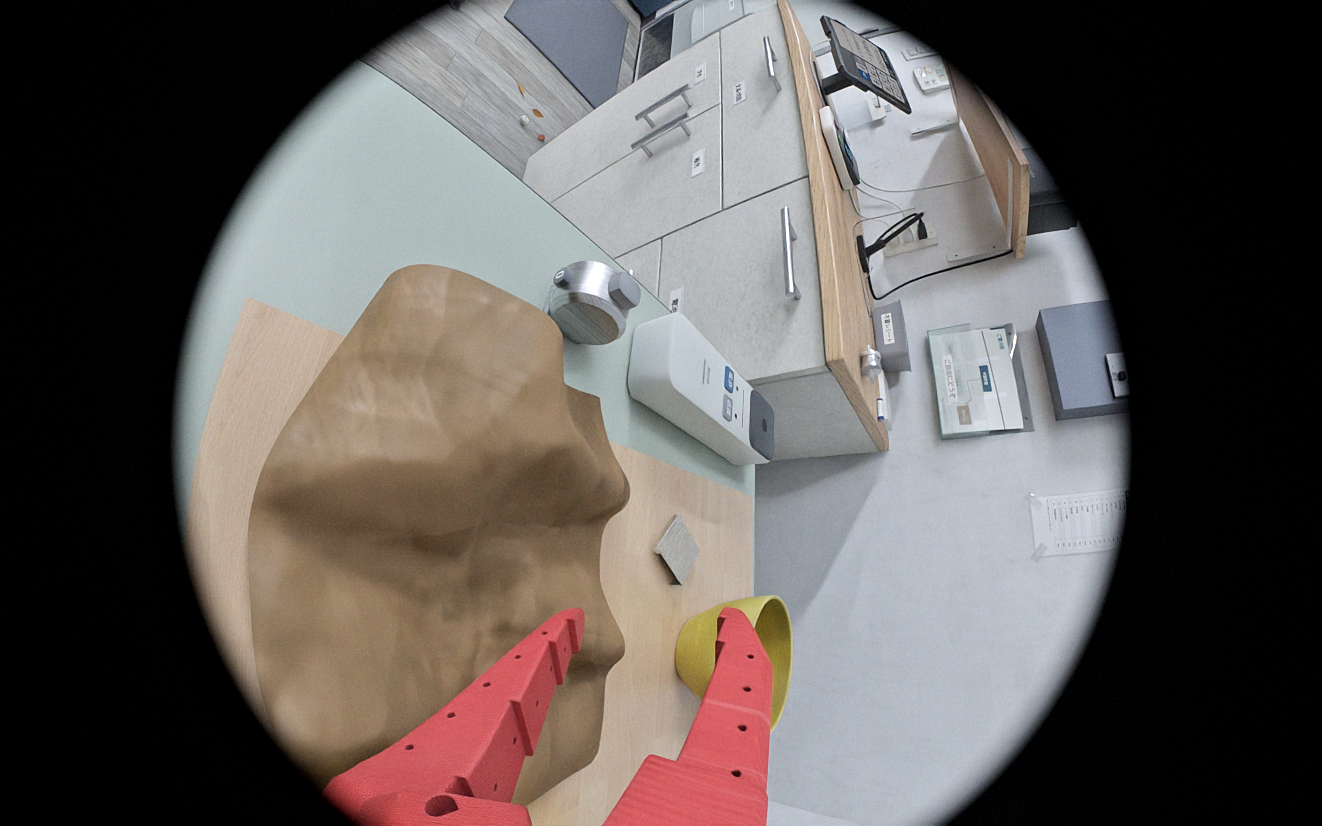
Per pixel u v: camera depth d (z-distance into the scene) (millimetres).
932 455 826
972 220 873
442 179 199
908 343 907
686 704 329
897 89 731
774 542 978
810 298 561
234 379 124
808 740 818
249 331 129
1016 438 738
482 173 220
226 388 122
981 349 800
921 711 716
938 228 919
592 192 961
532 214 249
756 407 401
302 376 143
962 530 760
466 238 209
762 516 1011
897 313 830
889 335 829
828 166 647
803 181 614
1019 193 624
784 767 828
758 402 407
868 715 768
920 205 957
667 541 318
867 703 776
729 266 658
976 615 708
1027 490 707
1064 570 636
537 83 1396
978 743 639
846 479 918
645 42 2005
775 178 648
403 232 181
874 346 836
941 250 904
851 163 708
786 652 341
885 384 835
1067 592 623
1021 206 644
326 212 153
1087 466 649
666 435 347
